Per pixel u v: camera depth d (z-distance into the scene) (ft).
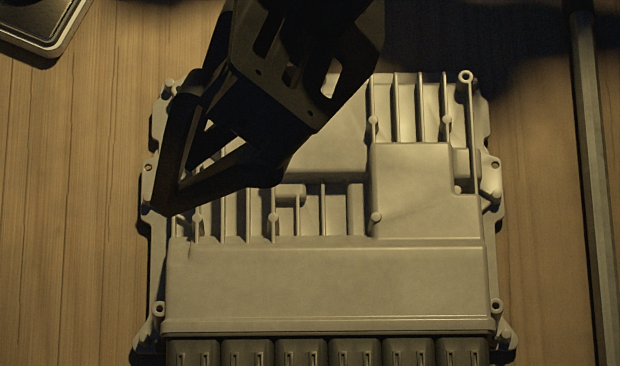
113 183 3.393
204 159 2.411
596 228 3.312
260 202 3.327
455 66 3.516
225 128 2.005
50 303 3.283
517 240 3.351
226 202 3.326
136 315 3.275
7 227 3.350
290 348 3.109
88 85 3.487
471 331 3.120
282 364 3.095
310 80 2.045
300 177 3.345
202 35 3.540
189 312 3.136
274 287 3.159
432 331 3.120
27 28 3.485
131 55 3.518
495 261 3.303
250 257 3.184
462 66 3.516
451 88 3.412
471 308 3.146
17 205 3.371
